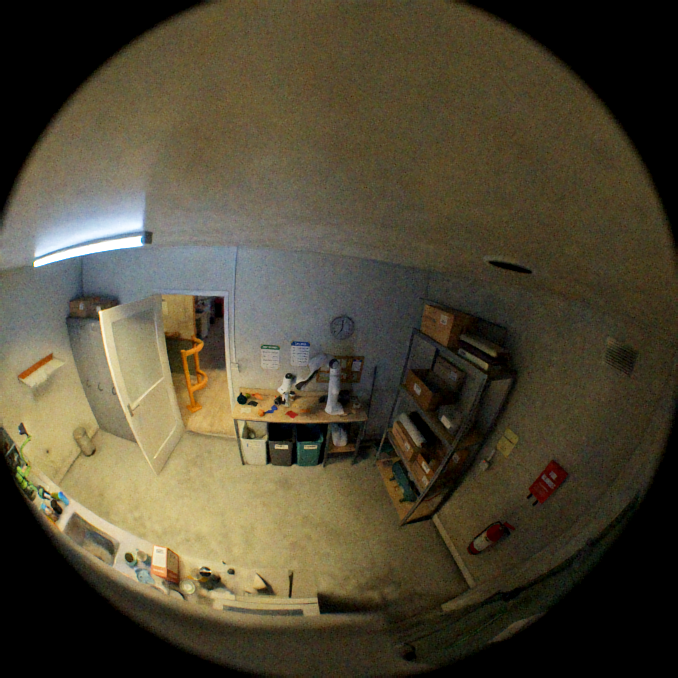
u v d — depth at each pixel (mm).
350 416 2311
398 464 2138
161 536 957
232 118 120
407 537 1493
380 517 1772
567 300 805
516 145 91
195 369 3521
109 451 1527
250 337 2267
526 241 316
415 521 1686
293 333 2344
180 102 75
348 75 75
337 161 223
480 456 1383
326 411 2335
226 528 1371
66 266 1145
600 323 560
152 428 1750
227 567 594
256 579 540
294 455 2596
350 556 1303
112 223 405
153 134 104
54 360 959
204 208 457
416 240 698
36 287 663
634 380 282
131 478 1391
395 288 2398
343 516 1779
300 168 251
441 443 1932
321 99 105
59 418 952
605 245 125
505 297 1352
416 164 195
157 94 53
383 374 2722
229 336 2218
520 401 1130
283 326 2300
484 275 1288
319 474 2341
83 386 1512
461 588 738
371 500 2005
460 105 78
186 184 271
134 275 1758
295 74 74
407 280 2394
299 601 396
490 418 1386
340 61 61
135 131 84
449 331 1523
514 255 468
